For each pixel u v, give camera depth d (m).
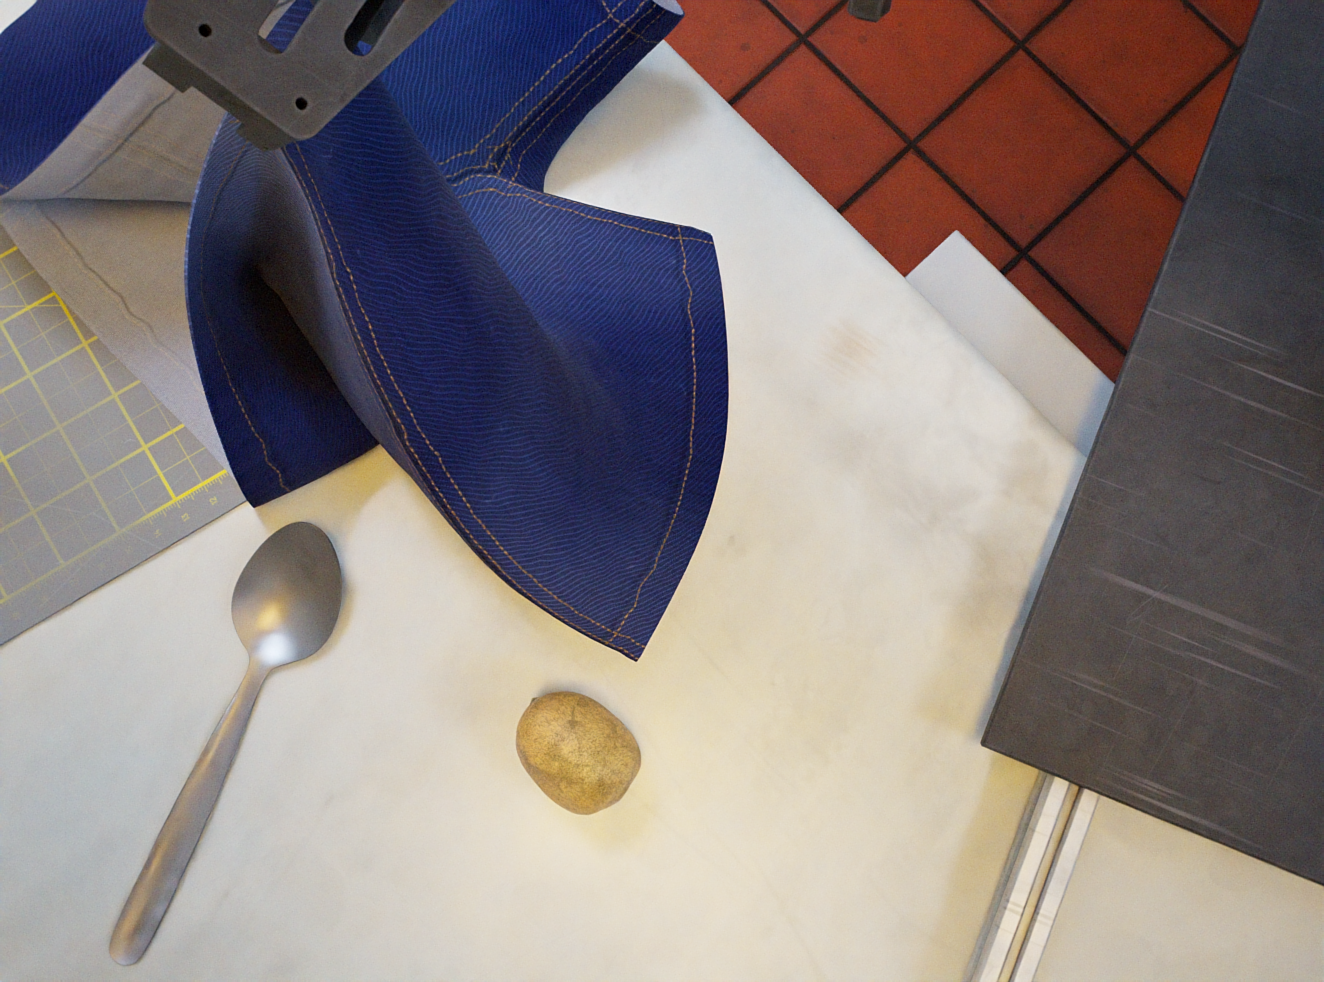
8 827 0.567
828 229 0.606
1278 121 0.586
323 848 0.567
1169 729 0.550
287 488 0.551
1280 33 0.591
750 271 0.602
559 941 0.562
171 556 0.583
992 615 0.582
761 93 1.512
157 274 0.595
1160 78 1.517
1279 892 0.567
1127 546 0.560
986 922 0.559
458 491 0.508
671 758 0.573
